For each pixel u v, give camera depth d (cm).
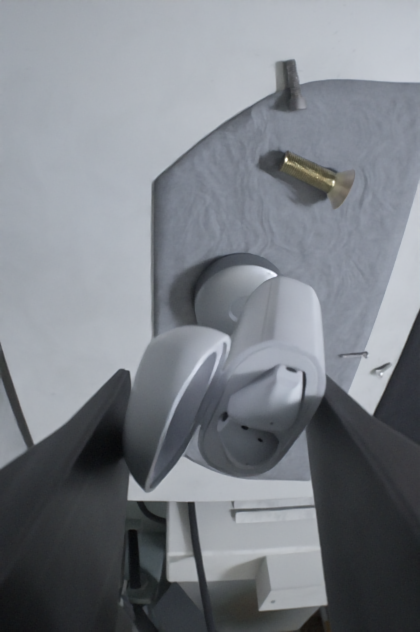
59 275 29.6
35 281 29.7
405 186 26.3
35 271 29.2
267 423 7.4
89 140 23.9
